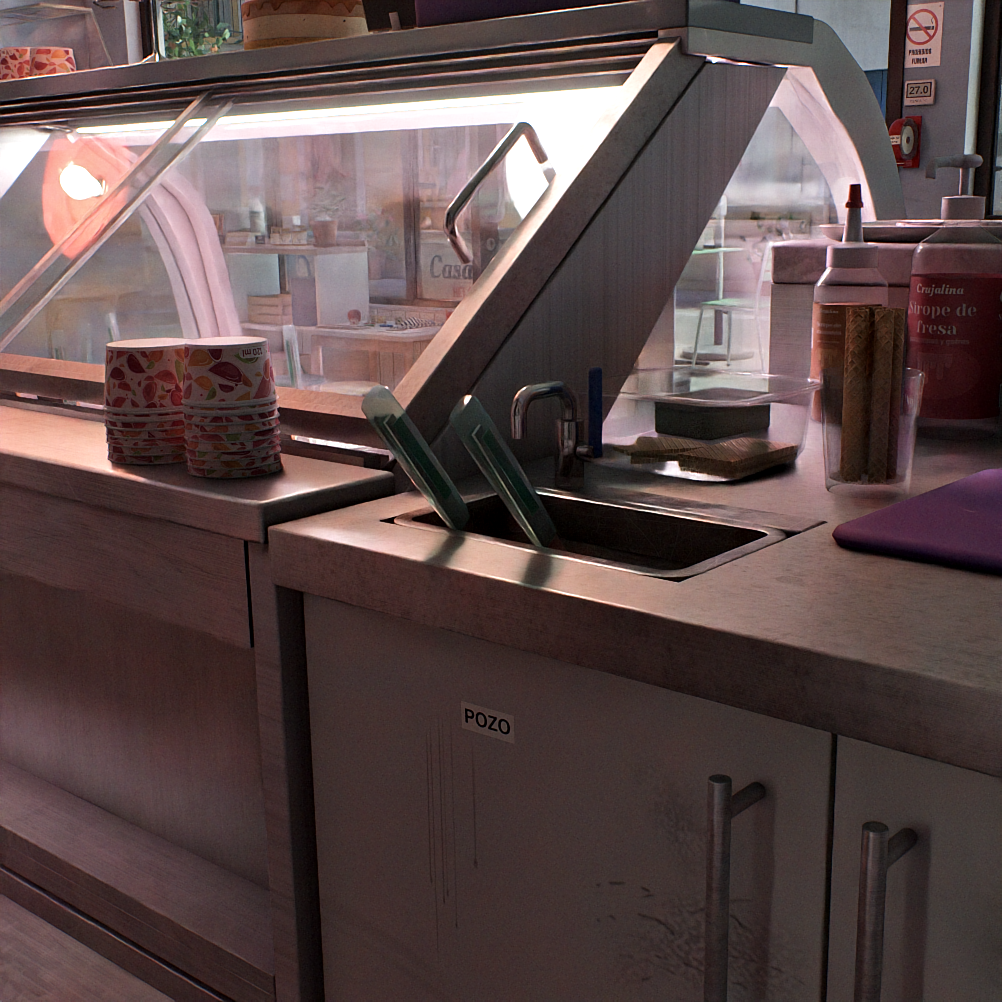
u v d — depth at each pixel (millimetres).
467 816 852
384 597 827
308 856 977
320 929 997
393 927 922
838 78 1405
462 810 854
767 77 1305
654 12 1205
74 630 1298
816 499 940
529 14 1296
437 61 1394
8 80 1908
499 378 1065
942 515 838
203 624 981
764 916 714
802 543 825
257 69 1562
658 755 741
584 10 1253
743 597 718
